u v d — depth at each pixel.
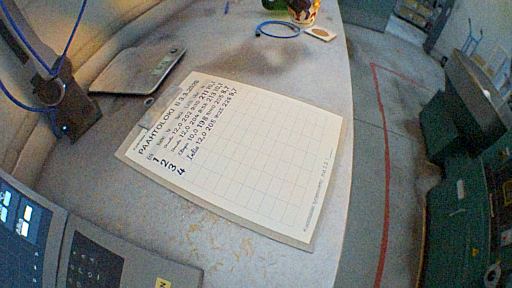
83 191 0.242
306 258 0.206
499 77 1.261
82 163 0.267
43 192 0.235
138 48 0.406
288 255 0.208
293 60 0.381
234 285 0.192
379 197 1.126
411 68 1.932
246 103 0.313
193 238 0.219
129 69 0.360
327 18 0.520
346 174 0.257
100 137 0.293
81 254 0.173
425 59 2.168
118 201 0.238
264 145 0.275
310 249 0.208
